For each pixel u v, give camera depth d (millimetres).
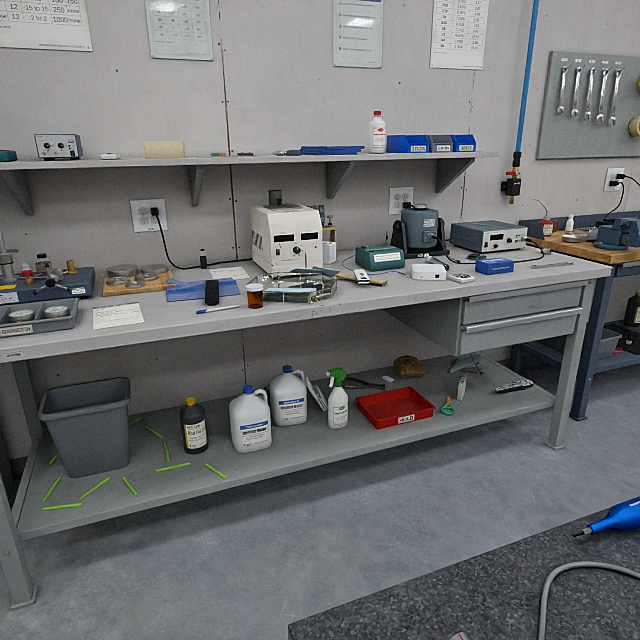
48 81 1741
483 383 2439
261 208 1946
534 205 2723
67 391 1824
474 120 2414
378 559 1714
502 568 597
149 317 1476
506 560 609
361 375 2538
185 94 1913
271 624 1487
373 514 1921
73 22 1709
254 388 2449
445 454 2283
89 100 1804
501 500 1987
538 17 2360
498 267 1900
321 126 2147
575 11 2423
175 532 1844
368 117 2212
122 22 1764
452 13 2195
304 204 2234
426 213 2131
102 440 1752
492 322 1888
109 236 1978
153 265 1959
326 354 2539
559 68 2471
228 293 1695
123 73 1815
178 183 2009
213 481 1756
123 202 1956
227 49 1915
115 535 1833
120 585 1625
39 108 1757
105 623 1497
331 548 1763
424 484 2085
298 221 1832
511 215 2687
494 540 1789
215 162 1749
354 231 2370
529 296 1933
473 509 1941
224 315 1486
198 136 1979
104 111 1832
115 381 1879
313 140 2154
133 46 1800
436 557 1719
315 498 2011
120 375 2179
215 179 2057
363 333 2582
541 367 3142
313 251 1877
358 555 1732
